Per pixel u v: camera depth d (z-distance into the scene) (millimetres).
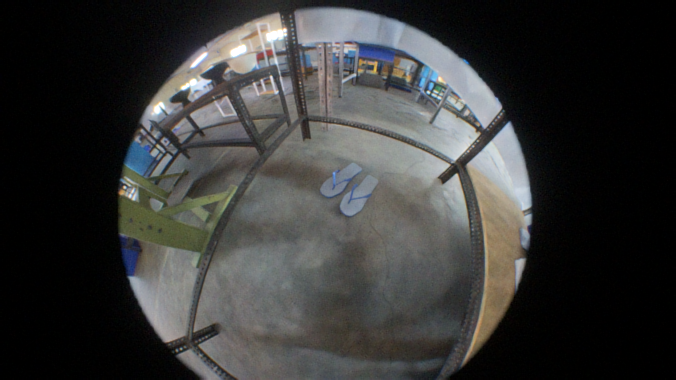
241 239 454
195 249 349
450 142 743
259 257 424
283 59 3196
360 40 168
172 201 459
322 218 480
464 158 355
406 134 725
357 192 505
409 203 492
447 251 391
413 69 2153
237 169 623
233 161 661
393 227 453
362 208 491
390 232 446
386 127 753
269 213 497
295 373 228
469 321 140
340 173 548
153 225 169
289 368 238
